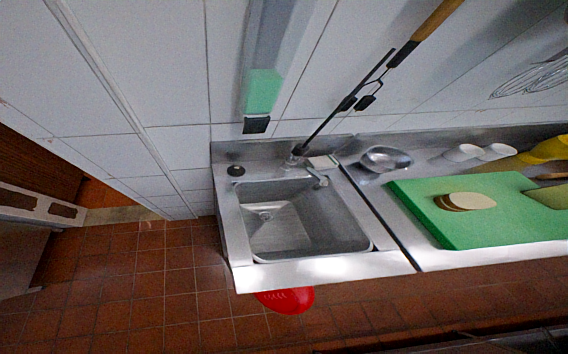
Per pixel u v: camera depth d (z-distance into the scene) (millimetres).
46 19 171
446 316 973
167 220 1294
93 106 272
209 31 207
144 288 1040
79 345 891
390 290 1044
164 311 976
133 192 651
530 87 328
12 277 862
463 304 1006
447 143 523
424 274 1096
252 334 922
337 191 453
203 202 947
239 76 265
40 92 242
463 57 270
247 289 322
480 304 1007
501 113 422
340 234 460
